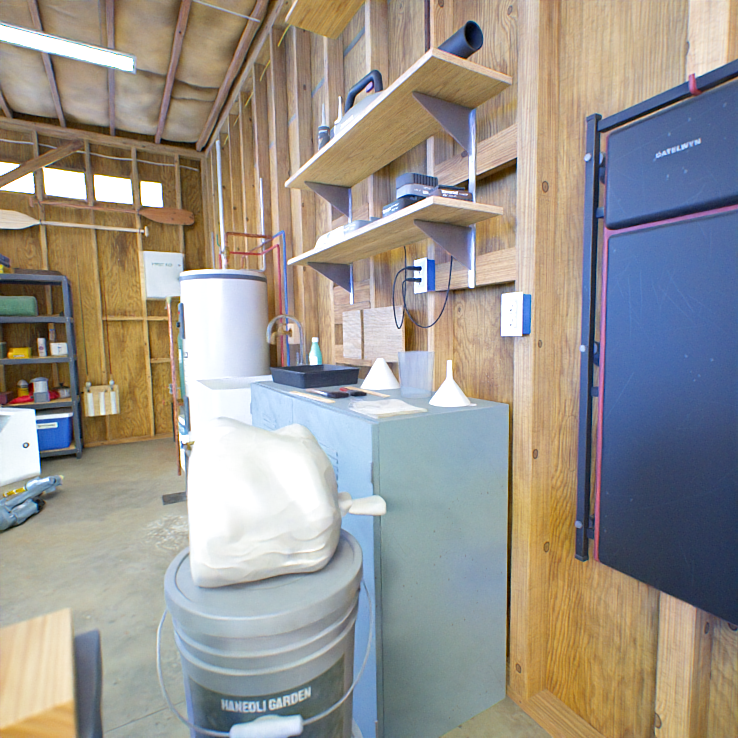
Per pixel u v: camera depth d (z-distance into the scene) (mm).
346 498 758
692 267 788
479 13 1382
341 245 1579
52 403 3935
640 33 978
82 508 2881
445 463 1148
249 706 601
